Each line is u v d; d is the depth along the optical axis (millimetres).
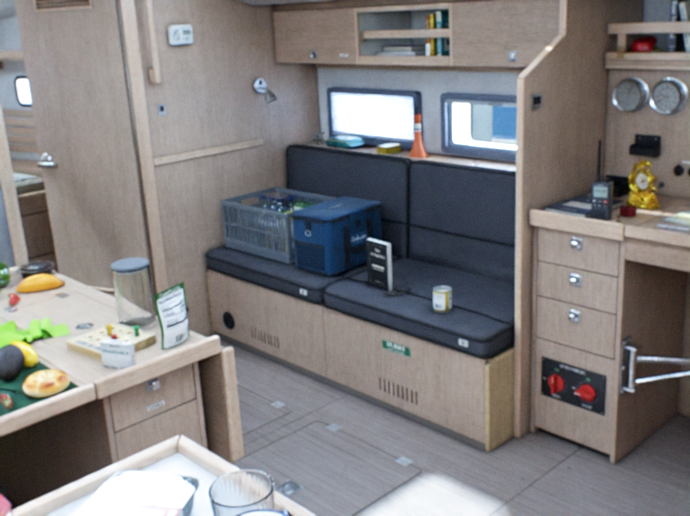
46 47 3702
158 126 3693
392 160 3693
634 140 2965
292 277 3520
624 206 2725
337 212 3469
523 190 2734
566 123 2845
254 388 3510
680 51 2824
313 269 3515
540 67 2676
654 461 2806
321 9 3760
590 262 2679
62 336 2268
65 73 3696
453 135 3739
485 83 3535
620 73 2943
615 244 2597
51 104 3787
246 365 3741
